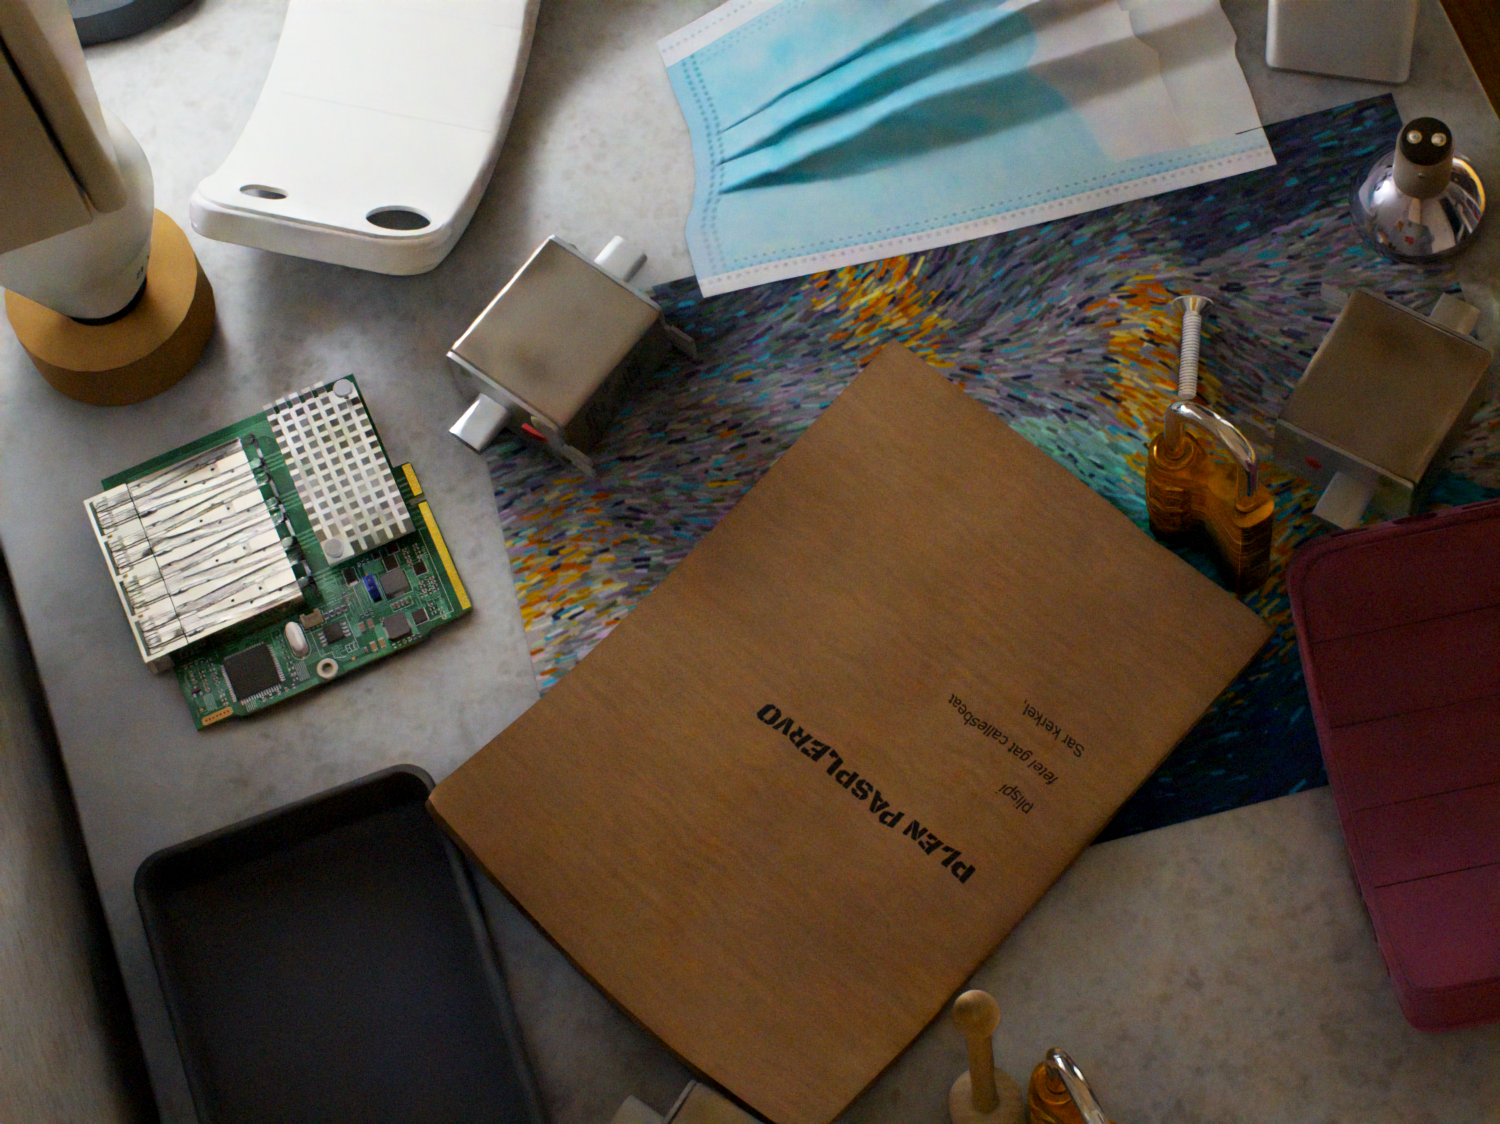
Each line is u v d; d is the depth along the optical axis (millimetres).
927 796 1065
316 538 1120
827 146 1150
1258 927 1044
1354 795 1044
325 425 1123
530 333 1110
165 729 1104
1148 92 1154
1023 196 1144
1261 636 1074
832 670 1084
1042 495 1099
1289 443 1081
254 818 1057
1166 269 1129
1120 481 1103
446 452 1131
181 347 1139
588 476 1122
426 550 1115
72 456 1144
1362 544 1044
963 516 1099
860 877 1057
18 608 1127
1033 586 1088
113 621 1120
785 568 1098
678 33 1182
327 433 1120
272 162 1156
